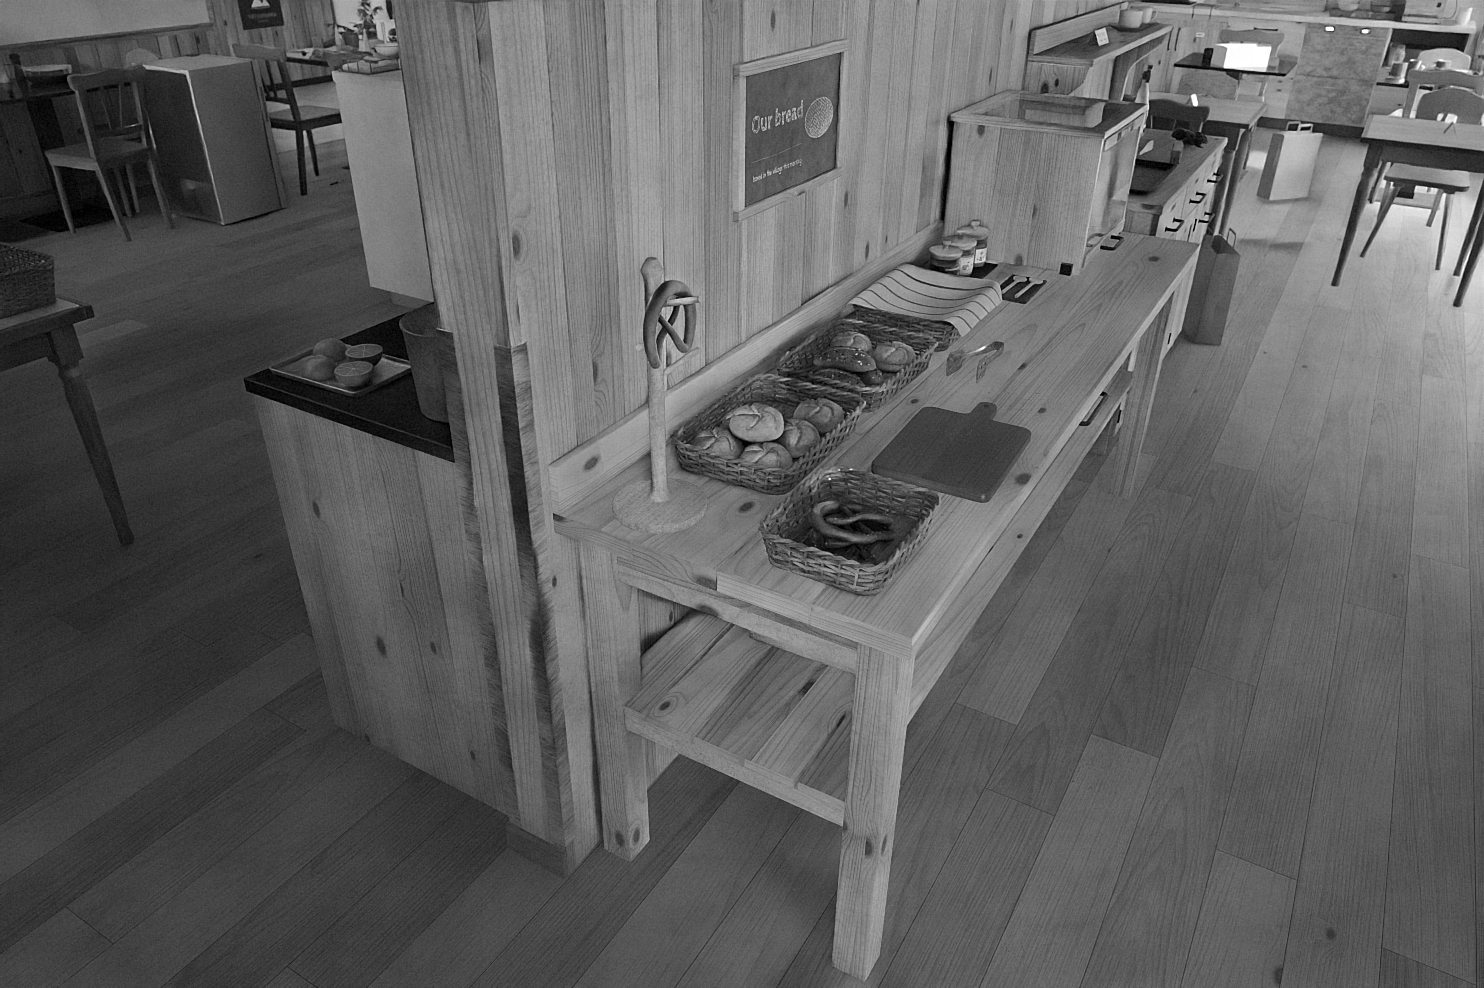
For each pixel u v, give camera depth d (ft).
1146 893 6.895
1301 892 6.911
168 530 10.569
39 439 12.237
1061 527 10.834
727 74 6.083
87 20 20.625
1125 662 8.957
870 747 5.414
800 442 6.159
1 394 13.286
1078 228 9.119
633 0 5.185
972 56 9.429
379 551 6.788
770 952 6.483
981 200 9.454
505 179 4.748
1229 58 22.512
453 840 7.208
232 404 13.109
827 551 5.243
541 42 4.713
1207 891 6.912
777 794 6.012
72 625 9.208
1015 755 7.983
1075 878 6.995
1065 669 8.868
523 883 6.906
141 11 21.465
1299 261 18.737
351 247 18.729
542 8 4.662
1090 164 8.839
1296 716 8.392
